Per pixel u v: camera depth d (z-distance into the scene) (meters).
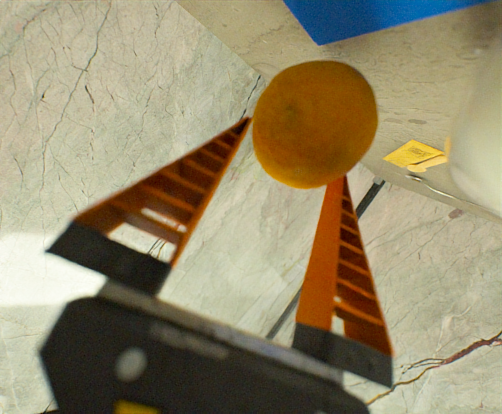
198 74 0.260
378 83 0.174
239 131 0.122
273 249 0.518
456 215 0.445
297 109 0.090
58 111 0.218
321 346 0.079
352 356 0.077
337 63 0.090
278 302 0.676
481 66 0.054
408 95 0.168
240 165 0.353
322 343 0.079
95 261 0.061
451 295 0.423
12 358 0.334
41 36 0.189
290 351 0.080
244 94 0.298
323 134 0.087
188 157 0.091
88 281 0.329
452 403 0.389
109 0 0.197
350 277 0.109
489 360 0.367
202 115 0.286
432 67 0.130
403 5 0.103
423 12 0.101
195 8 0.211
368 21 0.122
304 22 0.150
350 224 0.117
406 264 0.495
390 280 0.513
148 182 0.080
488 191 0.057
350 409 0.065
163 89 0.251
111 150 0.257
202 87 0.269
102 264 0.061
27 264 0.276
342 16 0.128
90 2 0.192
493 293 0.381
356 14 0.122
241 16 0.183
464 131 0.059
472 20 0.094
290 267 0.601
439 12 0.098
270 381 0.060
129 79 0.232
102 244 0.063
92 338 0.050
